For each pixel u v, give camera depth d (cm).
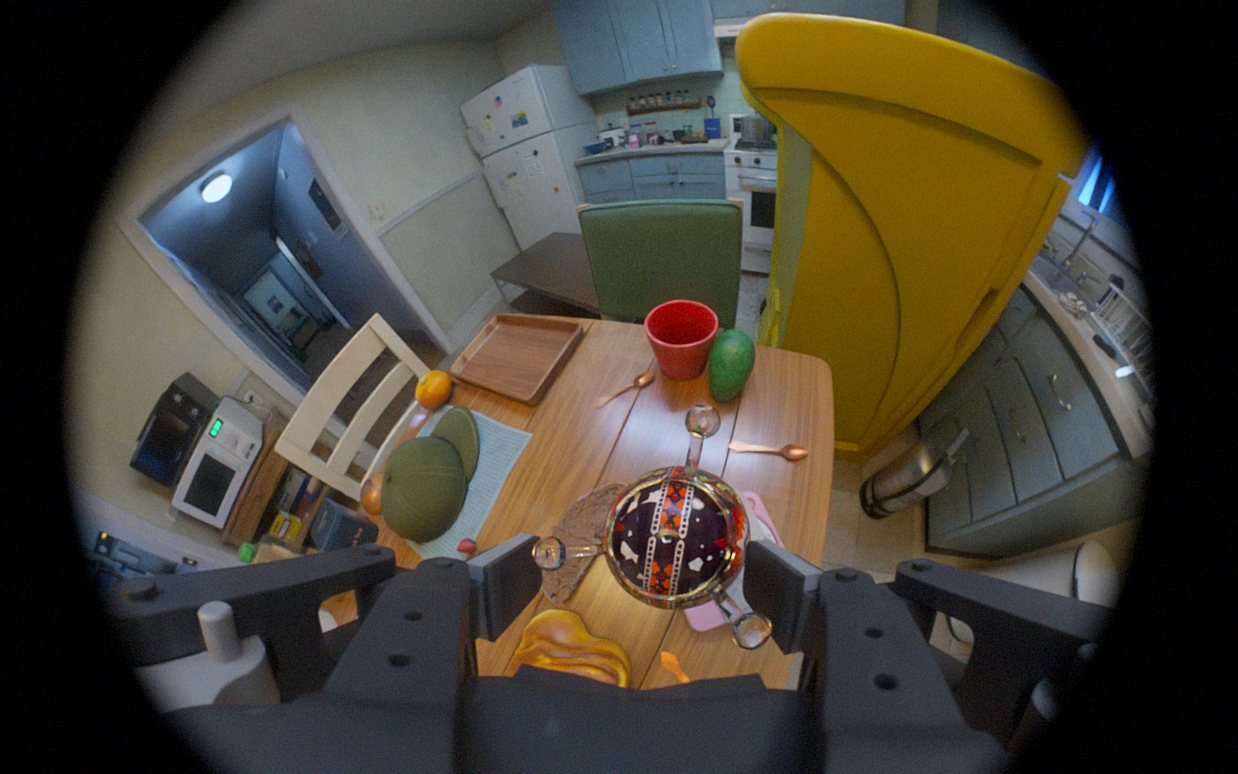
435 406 52.7
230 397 58.2
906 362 49.8
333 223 124.0
